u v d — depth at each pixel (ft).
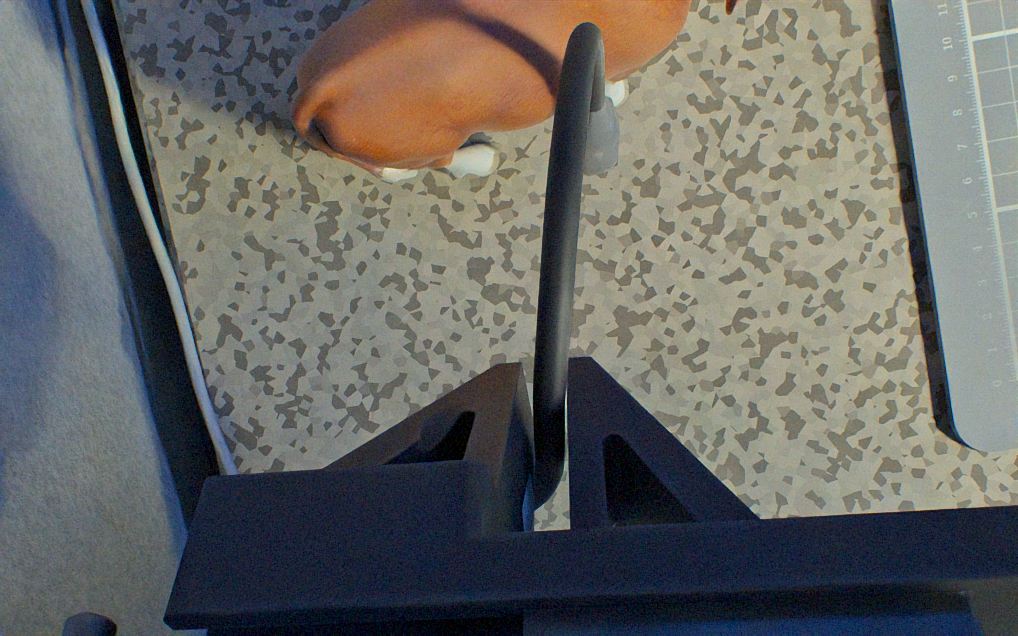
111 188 0.914
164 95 0.818
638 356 0.807
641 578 0.243
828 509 0.804
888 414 0.797
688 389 0.806
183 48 0.815
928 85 0.771
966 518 0.240
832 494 0.803
